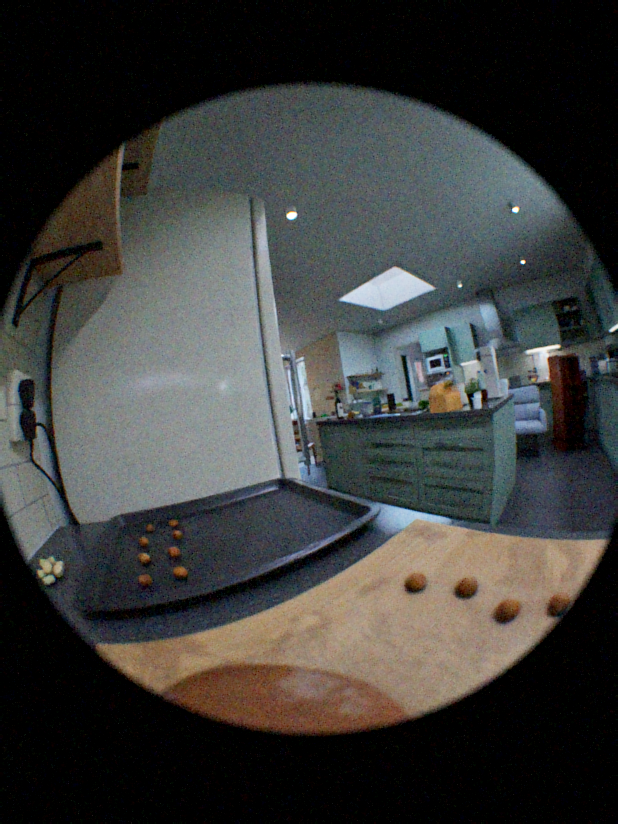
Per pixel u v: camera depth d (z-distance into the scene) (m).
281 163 0.970
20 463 0.168
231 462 0.532
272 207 1.423
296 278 2.716
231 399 0.545
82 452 0.334
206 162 0.801
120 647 0.061
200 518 0.364
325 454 2.627
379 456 1.974
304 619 0.125
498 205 1.135
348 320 4.644
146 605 0.118
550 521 0.946
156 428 0.442
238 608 0.154
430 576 0.143
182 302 0.484
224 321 0.545
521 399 2.452
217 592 0.176
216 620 0.136
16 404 0.163
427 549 0.181
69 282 0.280
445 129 0.518
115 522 0.293
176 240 0.466
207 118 0.443
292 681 0.052
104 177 0.113
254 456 0.565
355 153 0.907
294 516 0.350
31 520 0.155
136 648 0.068
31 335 0.215
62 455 0.300
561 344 2.142
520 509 1.288
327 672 0.059
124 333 0.404
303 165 1.014
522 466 2.002
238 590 0.181
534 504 1.244
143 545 0.247
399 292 3.835
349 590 0.152
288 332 4.881
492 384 1.625
